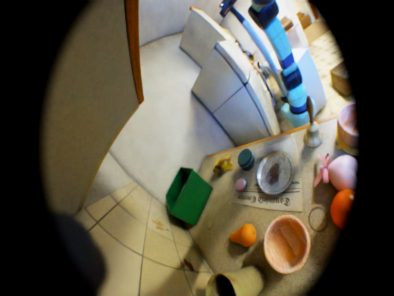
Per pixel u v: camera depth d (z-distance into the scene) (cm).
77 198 6.5
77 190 6.5
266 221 20.3
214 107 101.4
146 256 14.7
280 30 13.6
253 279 8.3
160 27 77.4
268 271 10.2
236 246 23.1
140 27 54.8
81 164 6.9
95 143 9.4
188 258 24.8
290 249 8.7
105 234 9.9
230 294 8.6
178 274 15.1
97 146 10.2
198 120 102.9
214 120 115.2
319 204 7.9
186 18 96.3
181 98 96.5
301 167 17.2
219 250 26.9
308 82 43.8
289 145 24.8
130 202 31.8
